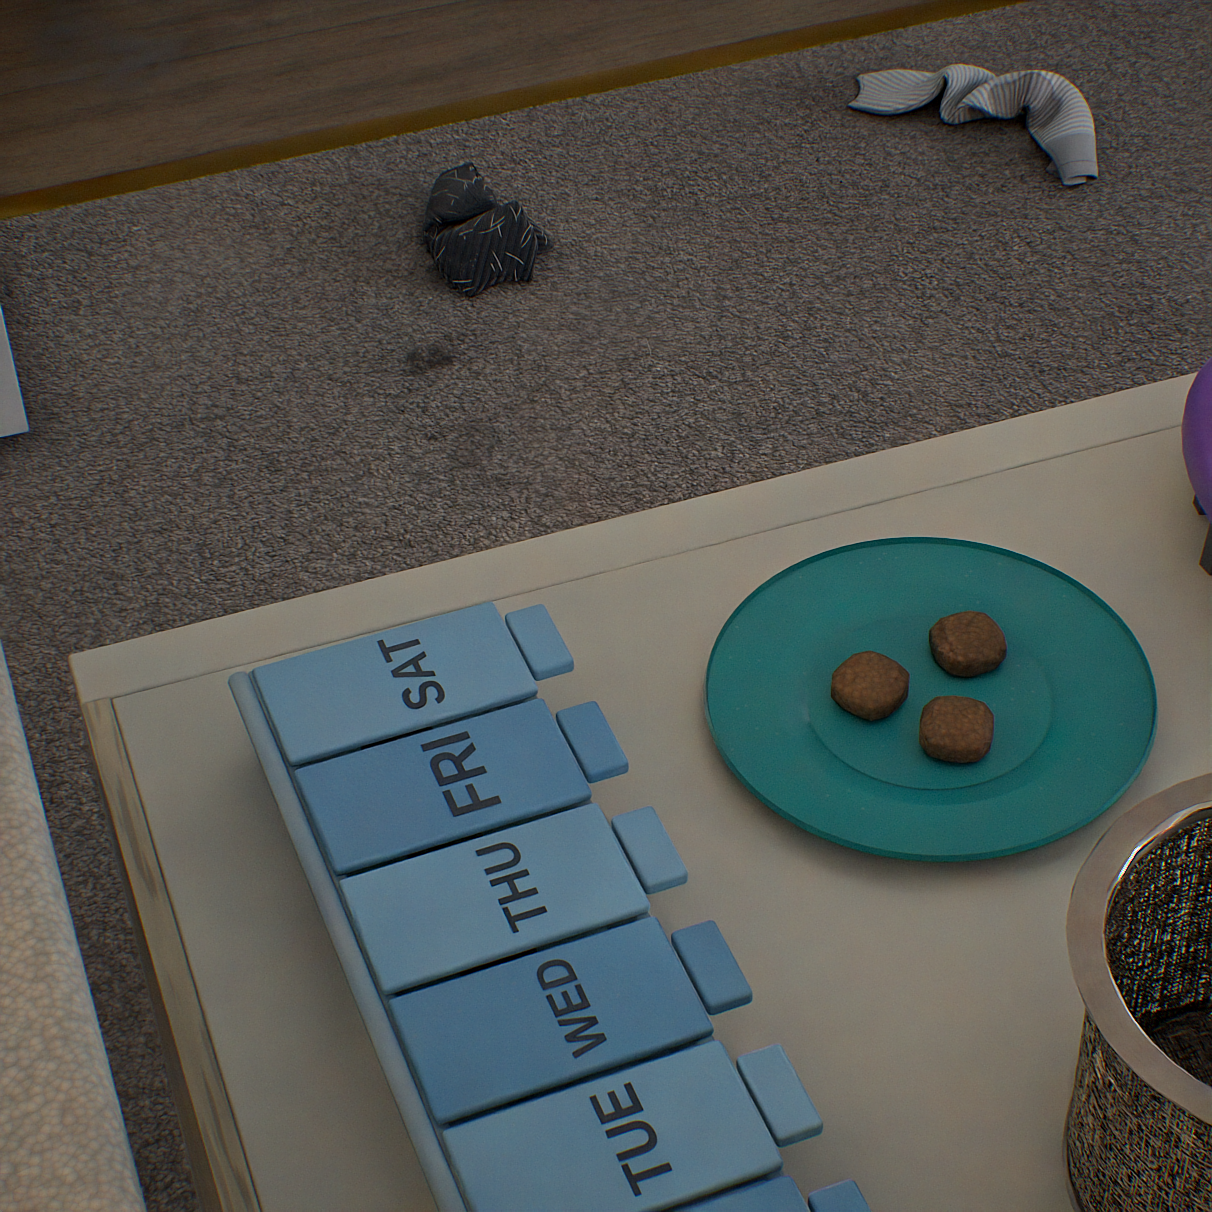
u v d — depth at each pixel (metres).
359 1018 0.482
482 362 1.945
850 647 0.542
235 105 2.202
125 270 2.038
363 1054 0.477
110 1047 1.501
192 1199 1.426
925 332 1.960
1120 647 0.537
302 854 0.511
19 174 2.135
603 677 0.545
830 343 1.953
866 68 2.221
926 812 0.506
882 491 0.585
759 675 0.534
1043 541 0.572
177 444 1.885
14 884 0.375
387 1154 0.461
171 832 0.516
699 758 0.528
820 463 1.855
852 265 2.022
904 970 0.488
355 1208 0.453
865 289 1.999
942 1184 0.454
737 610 0.547
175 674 0.548
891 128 2.156
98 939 1.558
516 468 1.858
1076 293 1.990
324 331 1.976
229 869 0.509
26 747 0.401
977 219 2.062
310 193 2.107
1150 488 0.583
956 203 2.078
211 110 2.197
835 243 2.043
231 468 1.865
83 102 2.210
